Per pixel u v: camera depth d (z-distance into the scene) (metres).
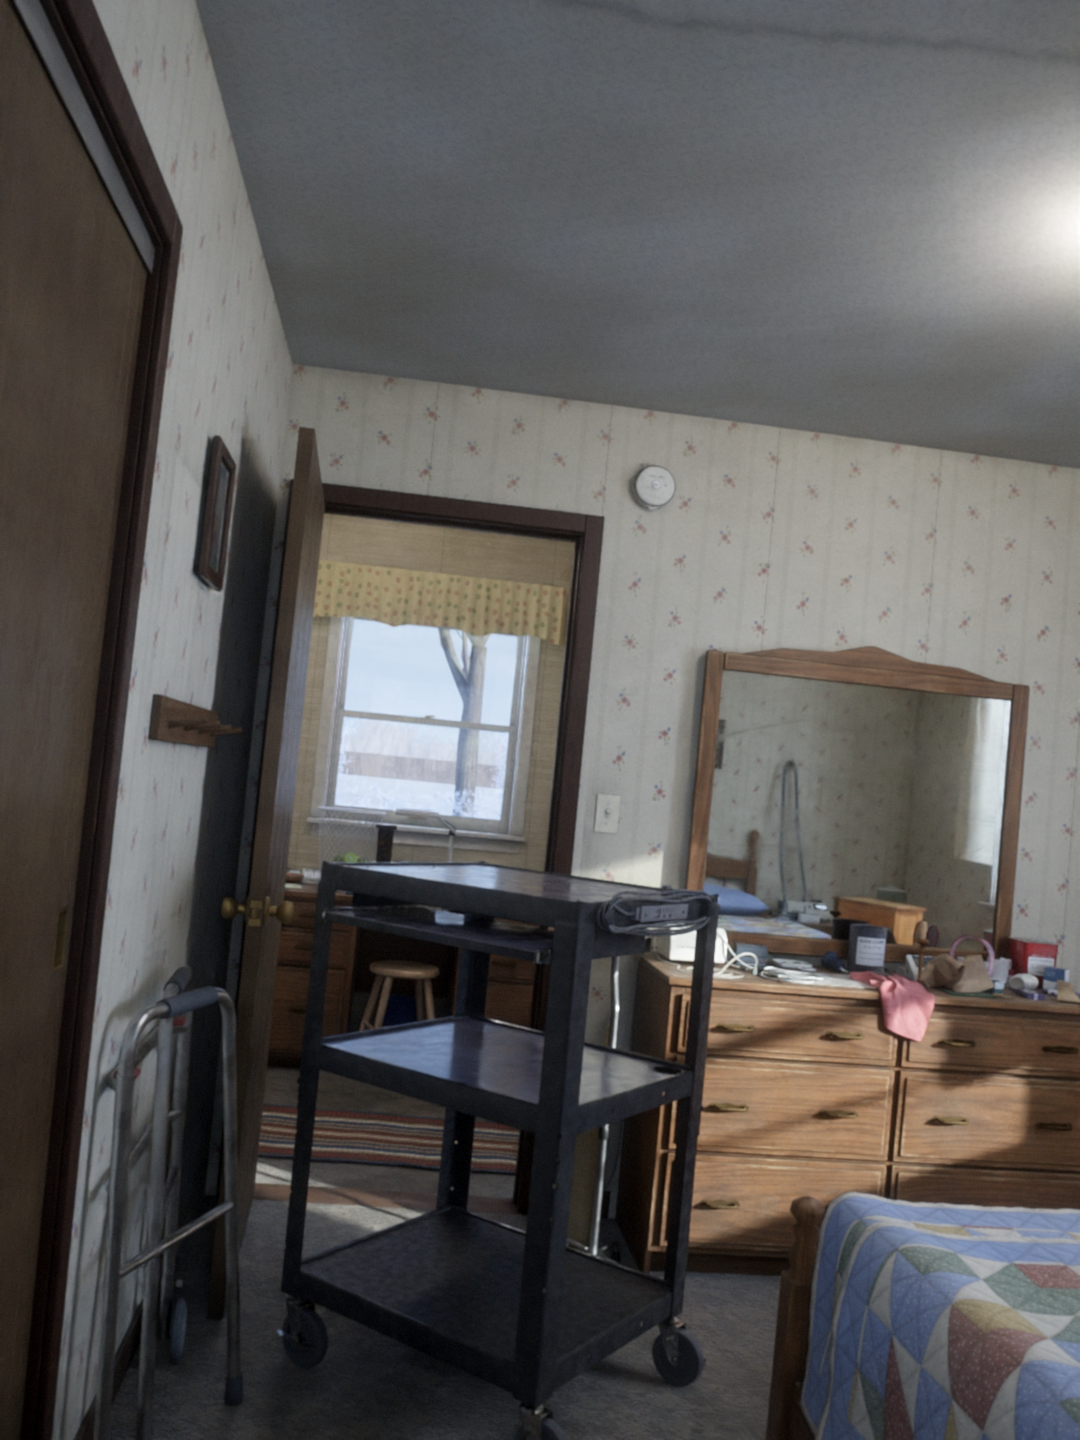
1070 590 3.787
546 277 2.762
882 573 3.716
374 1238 2.721
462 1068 2.453
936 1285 1.533
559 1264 2.173
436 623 5.467
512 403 3.602
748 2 1.735
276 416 3.302
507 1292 2.497
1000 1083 3.210
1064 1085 3.234
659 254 2.589
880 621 3.710
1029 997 3.306
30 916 1.550
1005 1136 3.203
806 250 2.502
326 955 2.520
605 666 3.605
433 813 5.039
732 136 2.097
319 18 1.867
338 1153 3.885
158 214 1.719
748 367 3.211
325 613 5.416
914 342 2.930
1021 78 1.846
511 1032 2.853
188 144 1.911
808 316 2.839
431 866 2.785
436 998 5.517
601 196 2.358
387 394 3.560
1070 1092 3.229
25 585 1.402
